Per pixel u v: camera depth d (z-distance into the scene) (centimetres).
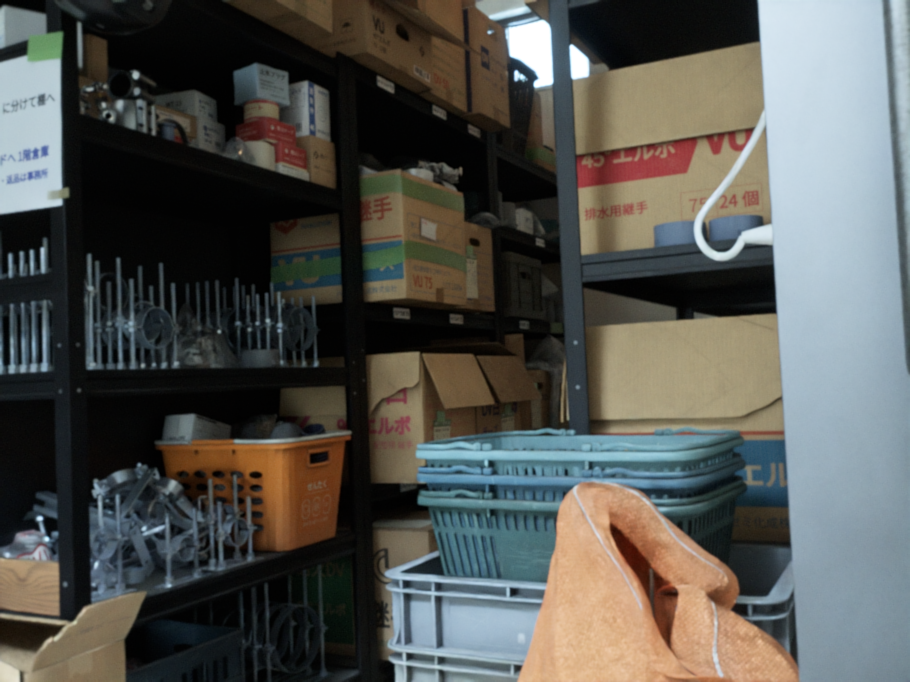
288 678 243.3
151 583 191.9
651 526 109.2
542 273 438.8
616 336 175.5
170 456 234.2
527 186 426.4
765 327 162.7
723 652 94.4
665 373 169.9
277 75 237.3
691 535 125.1
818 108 54.7
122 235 234.2
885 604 52.5
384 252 255.3
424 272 262.3
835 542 53.7
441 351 317.3
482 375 281.4
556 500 133.4
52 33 169.5
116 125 179.9
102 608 140.3
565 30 174.3
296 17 223.0
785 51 55.6
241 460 223.6
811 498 54.4
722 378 164.8
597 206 185.0
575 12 186.7
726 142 173.8
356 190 256.8
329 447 234.2
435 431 257.7
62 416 166.3
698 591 98.7
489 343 302.5
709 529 132.2
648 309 414.6
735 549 152.3
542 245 385.5
